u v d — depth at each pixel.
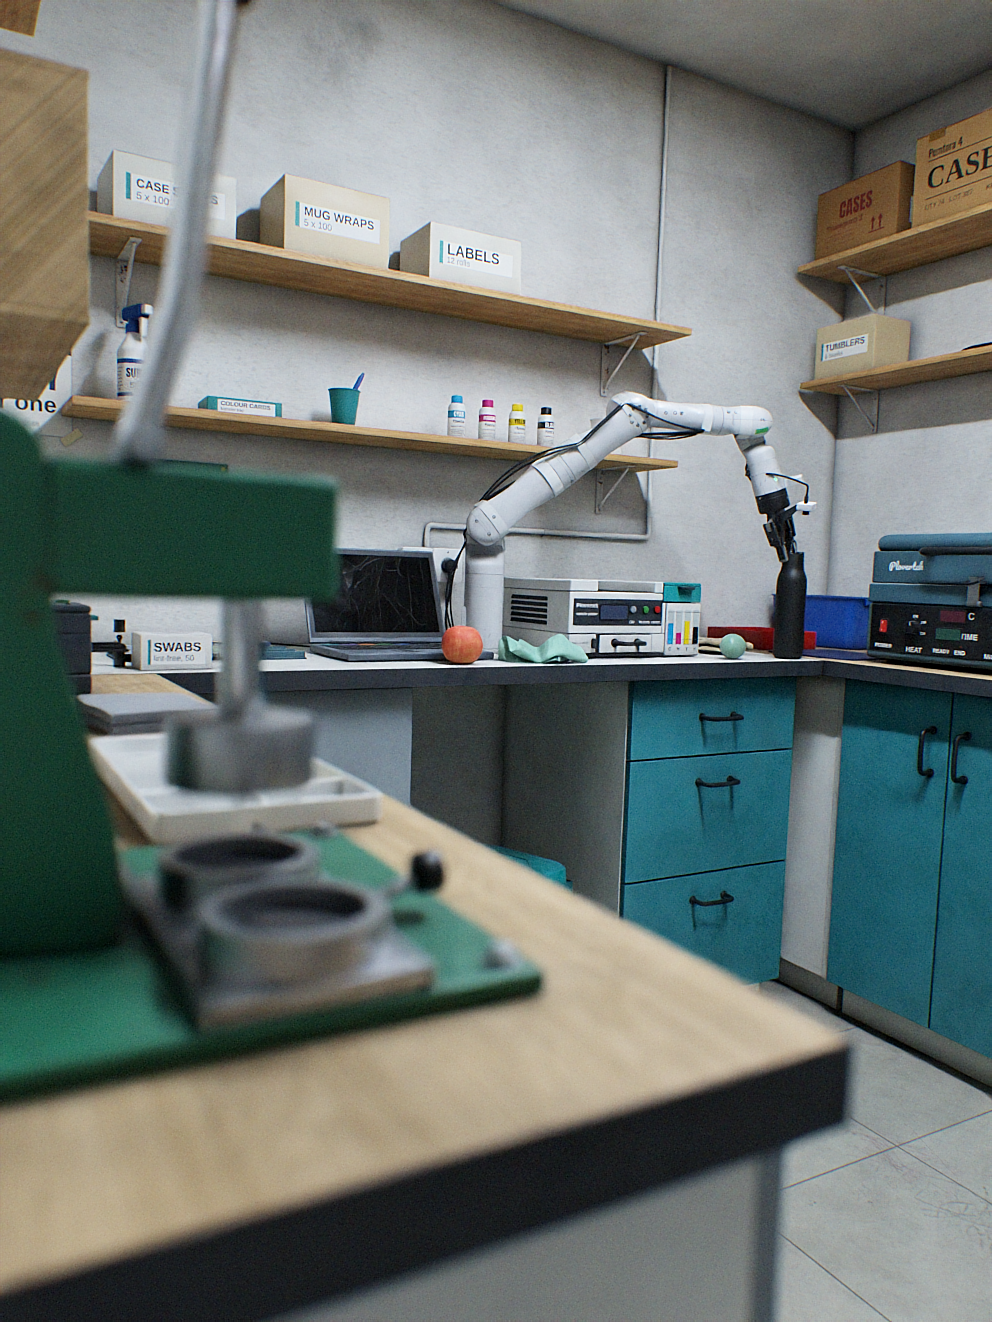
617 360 2.769
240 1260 0.280
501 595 2.313
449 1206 0.313
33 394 1.331
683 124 2.805
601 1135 0.340
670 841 2.291
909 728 2.277
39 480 0.410
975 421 2.781
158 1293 0.269
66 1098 0.338
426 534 2.517
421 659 2.032
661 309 2.819
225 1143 0.315
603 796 2.301
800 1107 0.388
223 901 0.422
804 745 2.578
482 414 2.439
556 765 2.473
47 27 2.018
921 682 2.189
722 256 2.916
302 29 2.266
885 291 3.032
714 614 3.028
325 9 2.287
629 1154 0.347
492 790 2.700
